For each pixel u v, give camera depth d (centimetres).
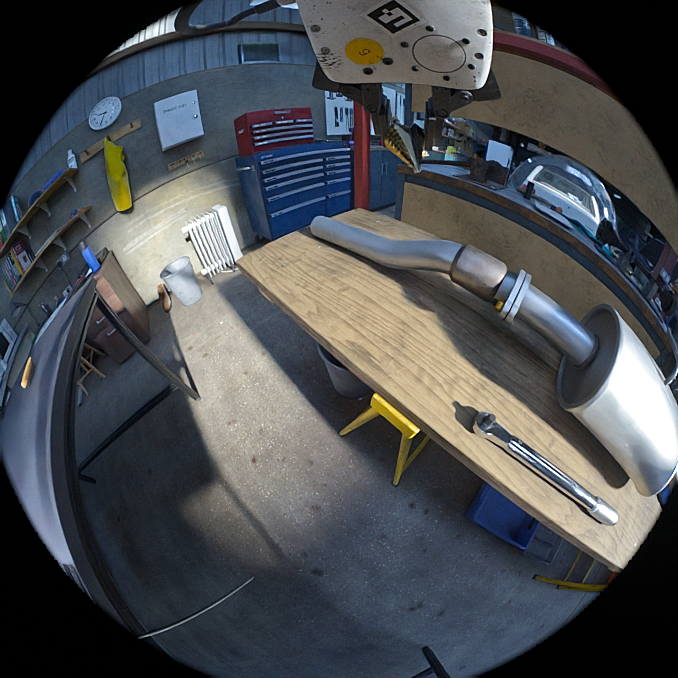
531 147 34.6
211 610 28.2
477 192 59.9
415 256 32.1
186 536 55.2
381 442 90.5
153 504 61.5
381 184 230.6
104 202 75.6
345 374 79.4
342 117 172.0
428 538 60.3
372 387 28.0
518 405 22.2
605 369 12.2
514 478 16.5
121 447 77.5
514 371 25.4
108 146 44.7
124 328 54.3
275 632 26.6
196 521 61.9
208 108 89.4
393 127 11.2
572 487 11.6
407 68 5.2
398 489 76.4
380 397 28.0
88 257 66.8
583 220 136.3
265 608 36.9
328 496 75.9
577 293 47.7
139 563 32.3
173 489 70.0
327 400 104.7
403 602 40.0
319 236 47.9
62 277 67.7
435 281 38.2
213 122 103.0
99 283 78.7
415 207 85.0
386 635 26.6
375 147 184.1
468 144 392.2
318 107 151.5
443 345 29.0
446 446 21.9
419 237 50.1
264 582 47.1
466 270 26.1
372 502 73.5
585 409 13.4
